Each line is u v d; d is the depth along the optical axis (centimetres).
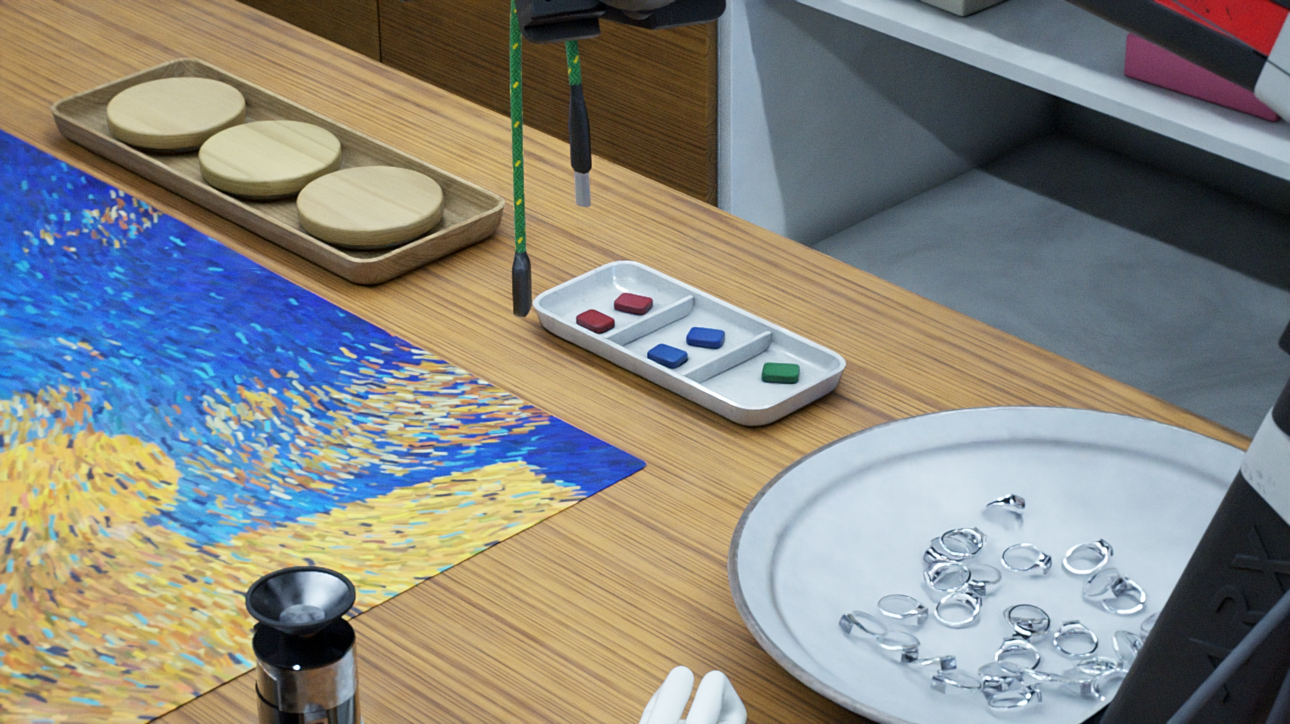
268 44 199.5
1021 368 161.0
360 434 155.7
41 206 179.0
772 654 130.5
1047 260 347.8
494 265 172.0
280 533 147.7
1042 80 301.6
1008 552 143.1
